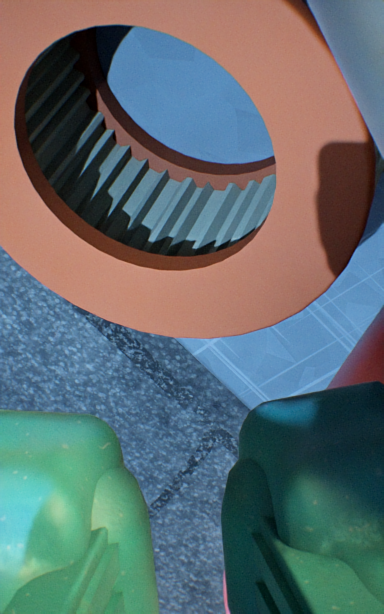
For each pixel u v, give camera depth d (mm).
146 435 1656
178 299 257
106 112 281
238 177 280
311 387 318
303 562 99
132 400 1623
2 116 243
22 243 262
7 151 248
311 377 316
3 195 256
